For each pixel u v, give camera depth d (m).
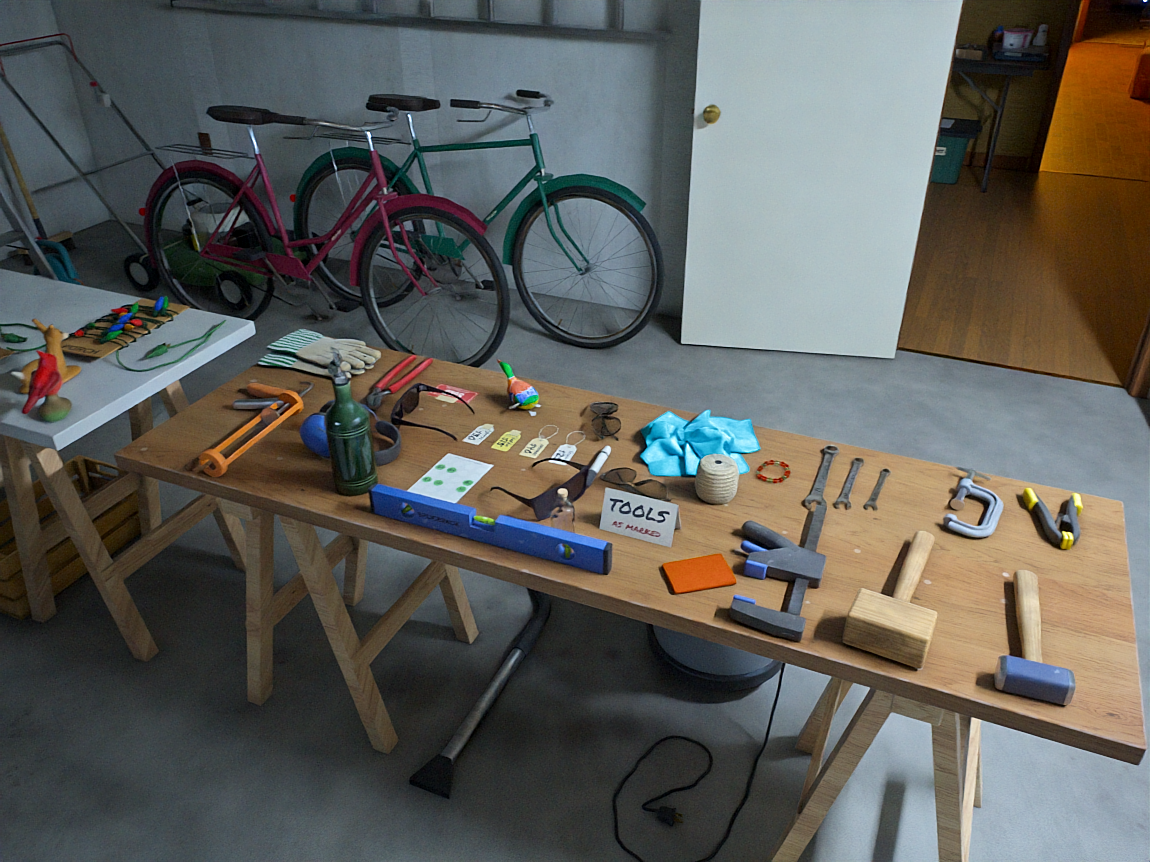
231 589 2.604
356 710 2.233
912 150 3.350
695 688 2.290
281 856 1.907
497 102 3.991
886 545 1.583
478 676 2.325
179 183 3.778
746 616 1.406
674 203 3.891
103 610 2.532
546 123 3.948
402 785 2.052
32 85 4.702
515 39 3.824
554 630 2.463
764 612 1.407
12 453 2.161
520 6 3.750
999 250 4.835
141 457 1.819
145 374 2.112
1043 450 3.206
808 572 1.488
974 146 6.099
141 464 1.810
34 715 2.222
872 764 2.098
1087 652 1.369
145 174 5.007
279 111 4.463
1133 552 2.735
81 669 2.348
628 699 2.261
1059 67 5.690
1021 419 3.382
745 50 3.269
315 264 3.729
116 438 3.283
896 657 1.342
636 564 1.541
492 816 1.986
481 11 3.825
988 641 1.389
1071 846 1.923
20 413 1.965
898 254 3.550
